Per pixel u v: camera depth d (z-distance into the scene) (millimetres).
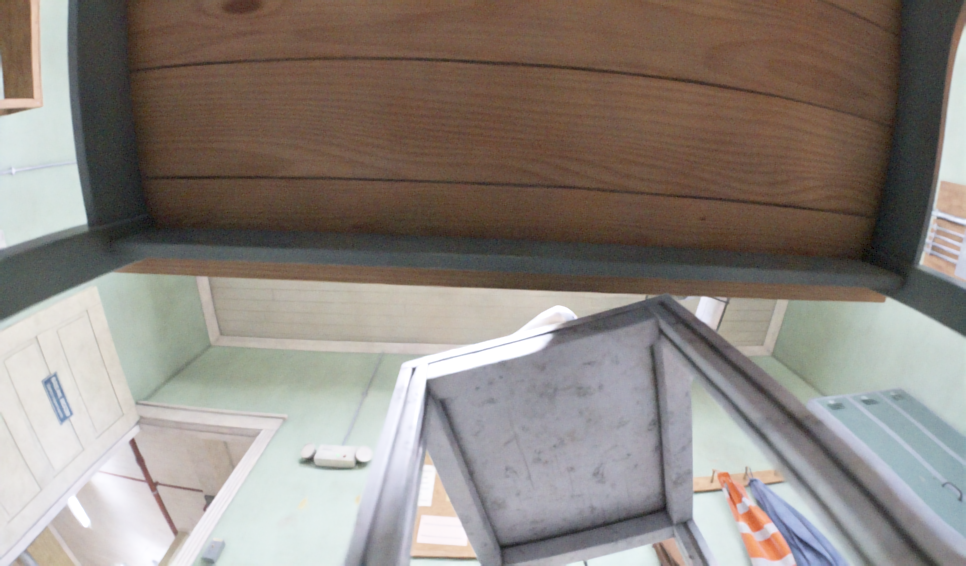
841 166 495
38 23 1226
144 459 3785
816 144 486
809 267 474
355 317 3312
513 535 637
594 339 462
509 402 538
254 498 1838
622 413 547
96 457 1906
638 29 444
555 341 476
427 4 436
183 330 2948
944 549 127
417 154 497
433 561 1590
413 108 478
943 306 384
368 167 502
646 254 489
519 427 554
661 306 486
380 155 497
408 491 328
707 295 565
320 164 500
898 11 406
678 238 535
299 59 461
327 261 447
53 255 357
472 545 591
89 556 4869
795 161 495
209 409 2425
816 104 468
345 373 3014
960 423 1479
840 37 432
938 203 1725
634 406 543
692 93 469
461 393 488
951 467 1246
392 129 486
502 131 487
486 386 484
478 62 467
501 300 3260
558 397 536
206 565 1452
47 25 1499
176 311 2864
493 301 3263
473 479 589
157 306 2654
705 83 466
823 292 564
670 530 588
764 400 284
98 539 4638
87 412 1884
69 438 1730
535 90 470
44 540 4423
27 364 1506
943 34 346
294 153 495
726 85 464
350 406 2623
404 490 320
